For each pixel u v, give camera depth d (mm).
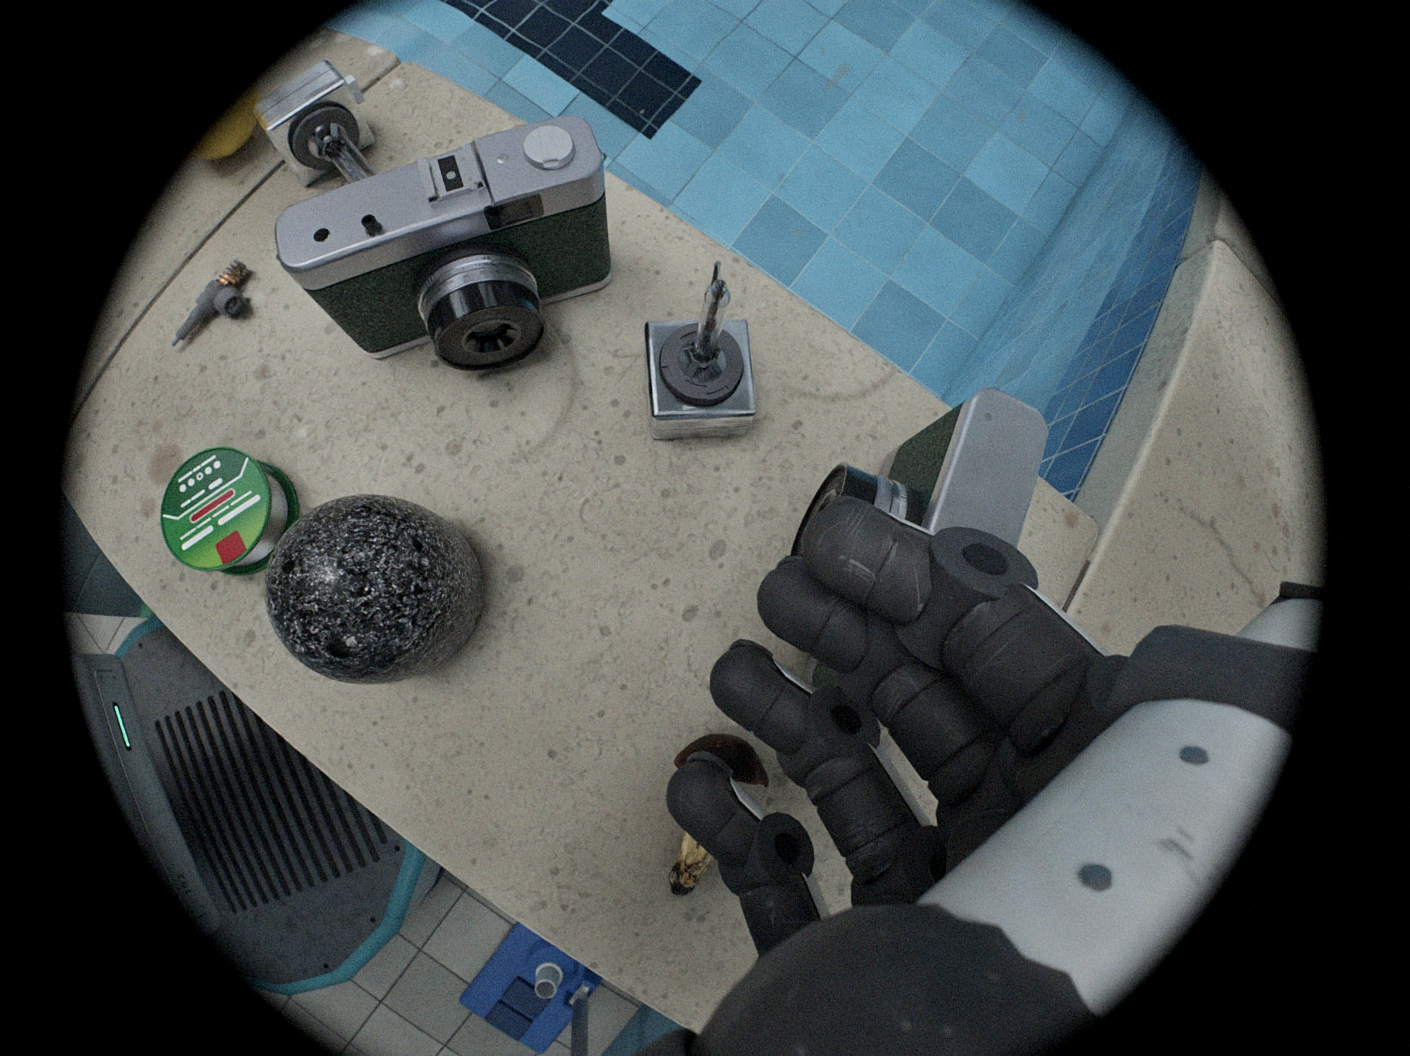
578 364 238
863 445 244
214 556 191
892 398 249
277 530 209
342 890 702
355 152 221
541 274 218
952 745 103
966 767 101
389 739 207
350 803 722
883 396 249
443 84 256
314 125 210
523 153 176
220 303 216
